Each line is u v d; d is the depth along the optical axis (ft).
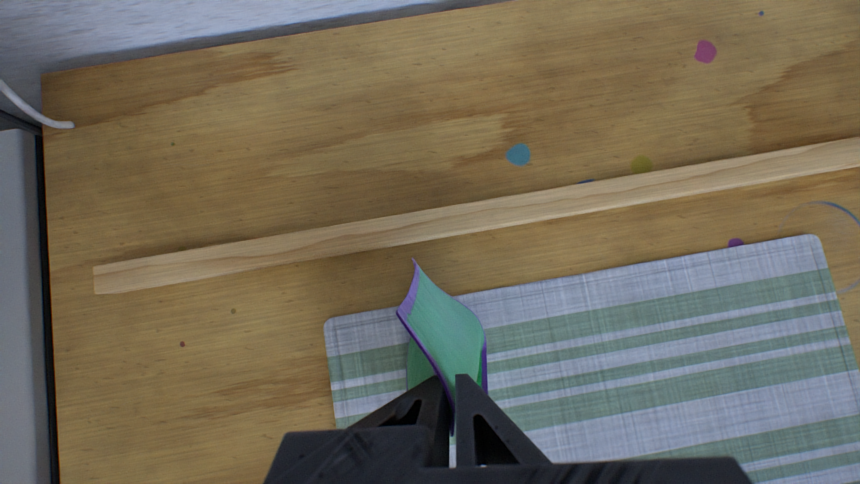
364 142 1.137
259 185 1.119
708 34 1.187
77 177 1.118
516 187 1.123
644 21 1.191
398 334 1.057
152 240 1.097
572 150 1.138
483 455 0.374
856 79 1.173
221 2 1.076
